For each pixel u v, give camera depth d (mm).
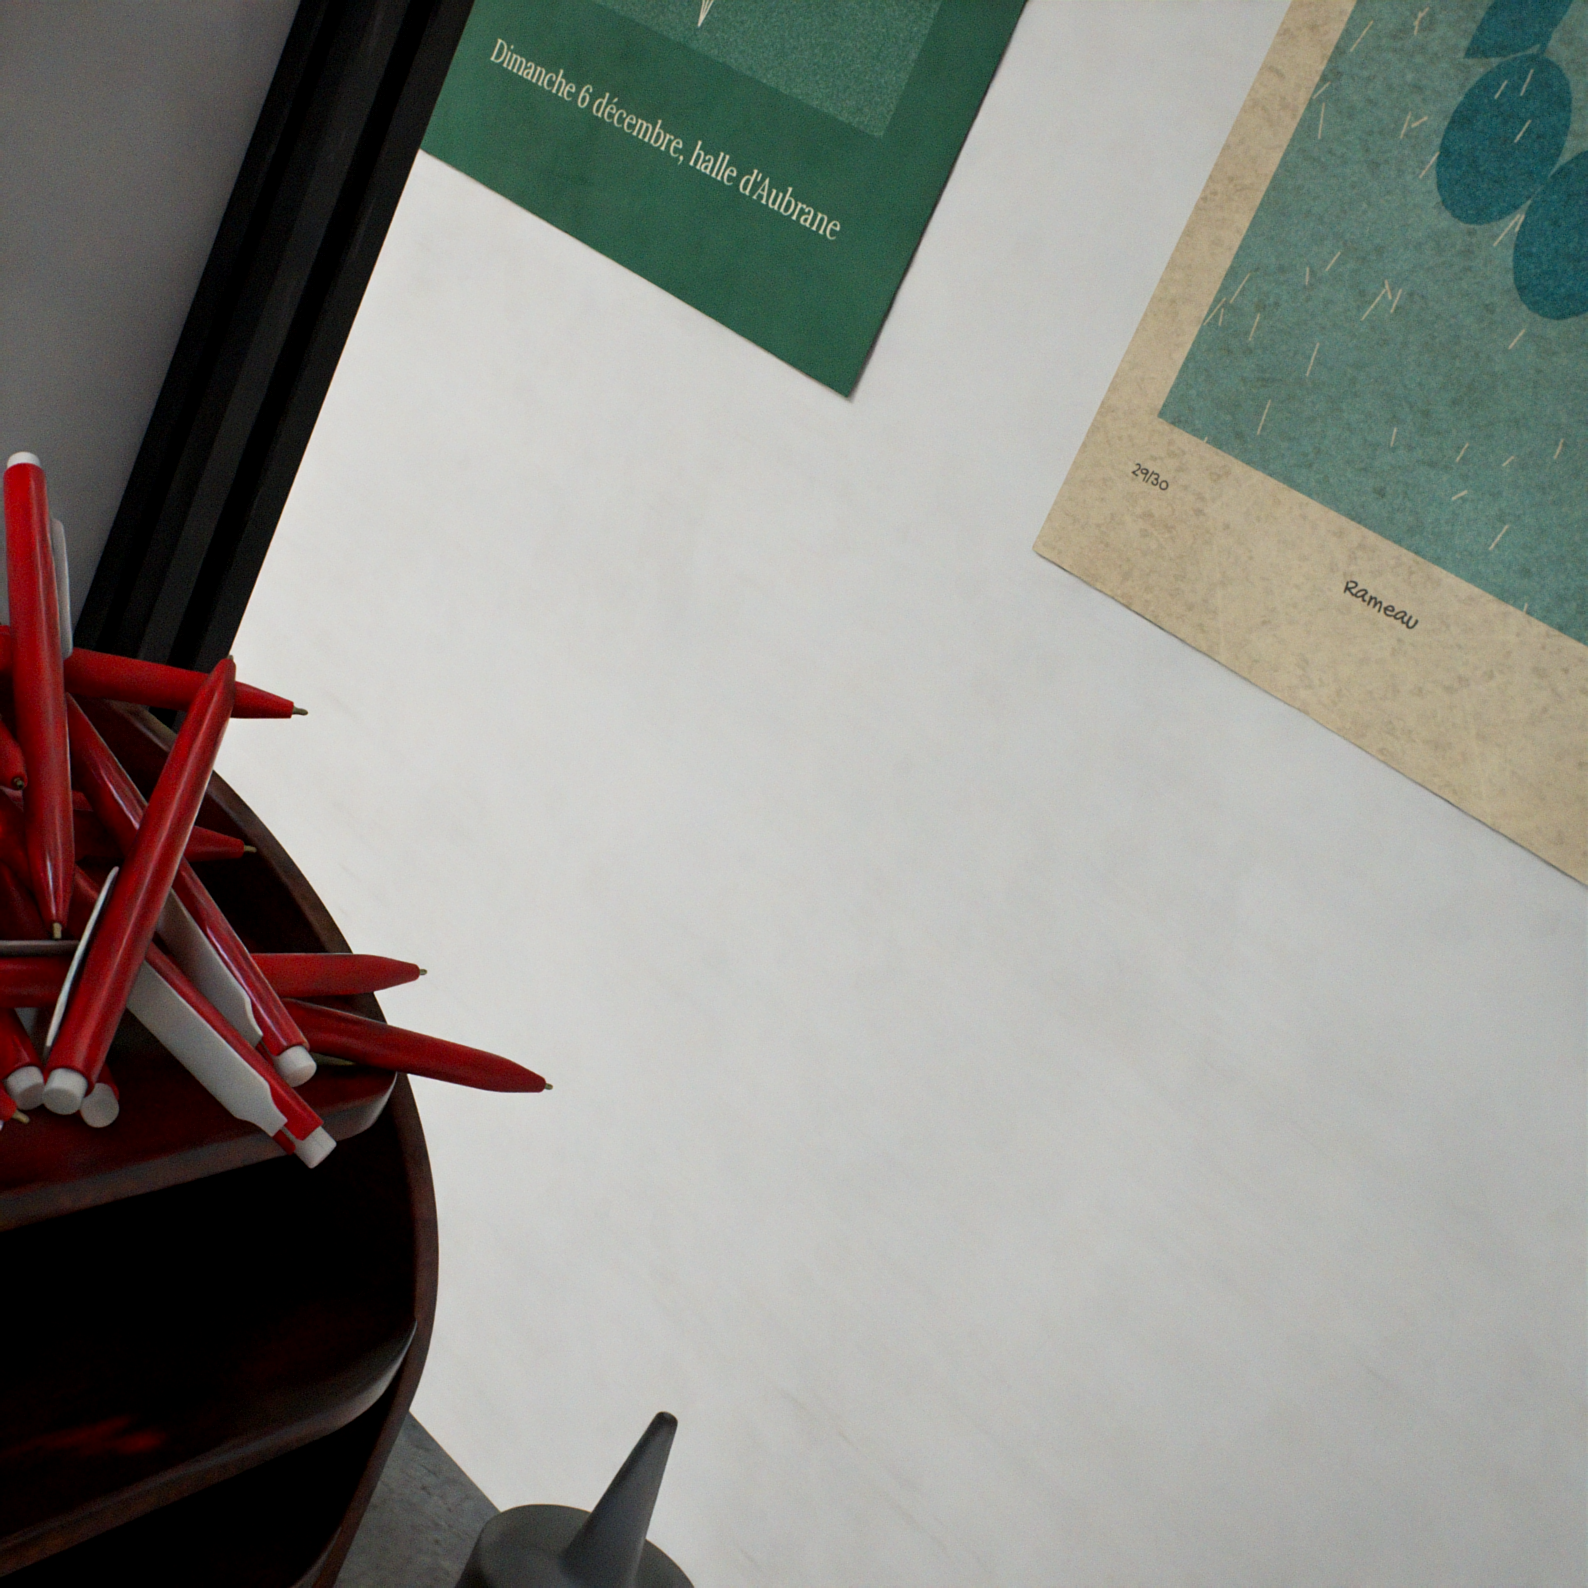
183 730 565
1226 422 1607
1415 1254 1469
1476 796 1467
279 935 638
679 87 1972
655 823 1917
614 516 1979
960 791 1724
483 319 2107
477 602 2078
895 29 1827
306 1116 528
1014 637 1706
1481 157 1506
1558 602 1445
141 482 925
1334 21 1583
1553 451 1457
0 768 522
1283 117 1601
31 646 554
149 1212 619
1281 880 1551
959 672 1735
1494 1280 1435
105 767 571
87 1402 537
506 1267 1980
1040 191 1727
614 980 1930
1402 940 1493
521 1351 1960
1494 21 1509
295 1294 611
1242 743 1579
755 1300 1805
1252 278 1604
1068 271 1705
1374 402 1537
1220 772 1588
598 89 2035
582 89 2048
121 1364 555
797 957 1809
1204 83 1645
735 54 1934
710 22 1956
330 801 2183
